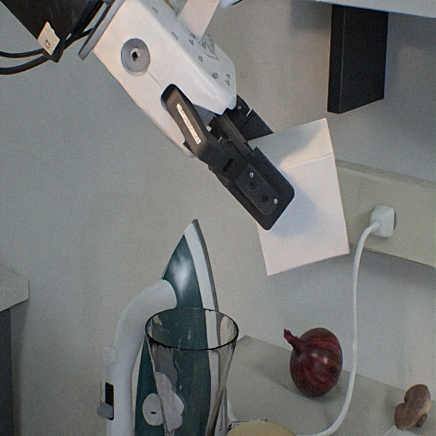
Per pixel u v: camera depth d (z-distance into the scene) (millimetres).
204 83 625
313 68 1310
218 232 1455
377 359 1325
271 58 1348
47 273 1700
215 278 1473
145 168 1521
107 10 642
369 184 1244
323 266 1353
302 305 1385
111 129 1551
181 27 645
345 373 1335
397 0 1038
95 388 1675
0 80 1693
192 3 646
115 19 617
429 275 1256
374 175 1241
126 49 631
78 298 1662
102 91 1549
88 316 1655
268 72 1355
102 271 1616
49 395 1754
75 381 1704
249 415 1216
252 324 1445
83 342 1674
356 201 1259
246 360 1361
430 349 1272
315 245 677
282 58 1337
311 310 1378
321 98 1310
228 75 659
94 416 1689
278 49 1338
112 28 619
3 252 1765
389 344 1309
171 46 620
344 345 1354
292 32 1320
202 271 1005
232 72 683
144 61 633
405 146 1246
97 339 1651
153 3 633
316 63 1306
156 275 1544
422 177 1239
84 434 1714
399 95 1239
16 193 1716
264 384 1296
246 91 1382
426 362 1279
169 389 877
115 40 621
